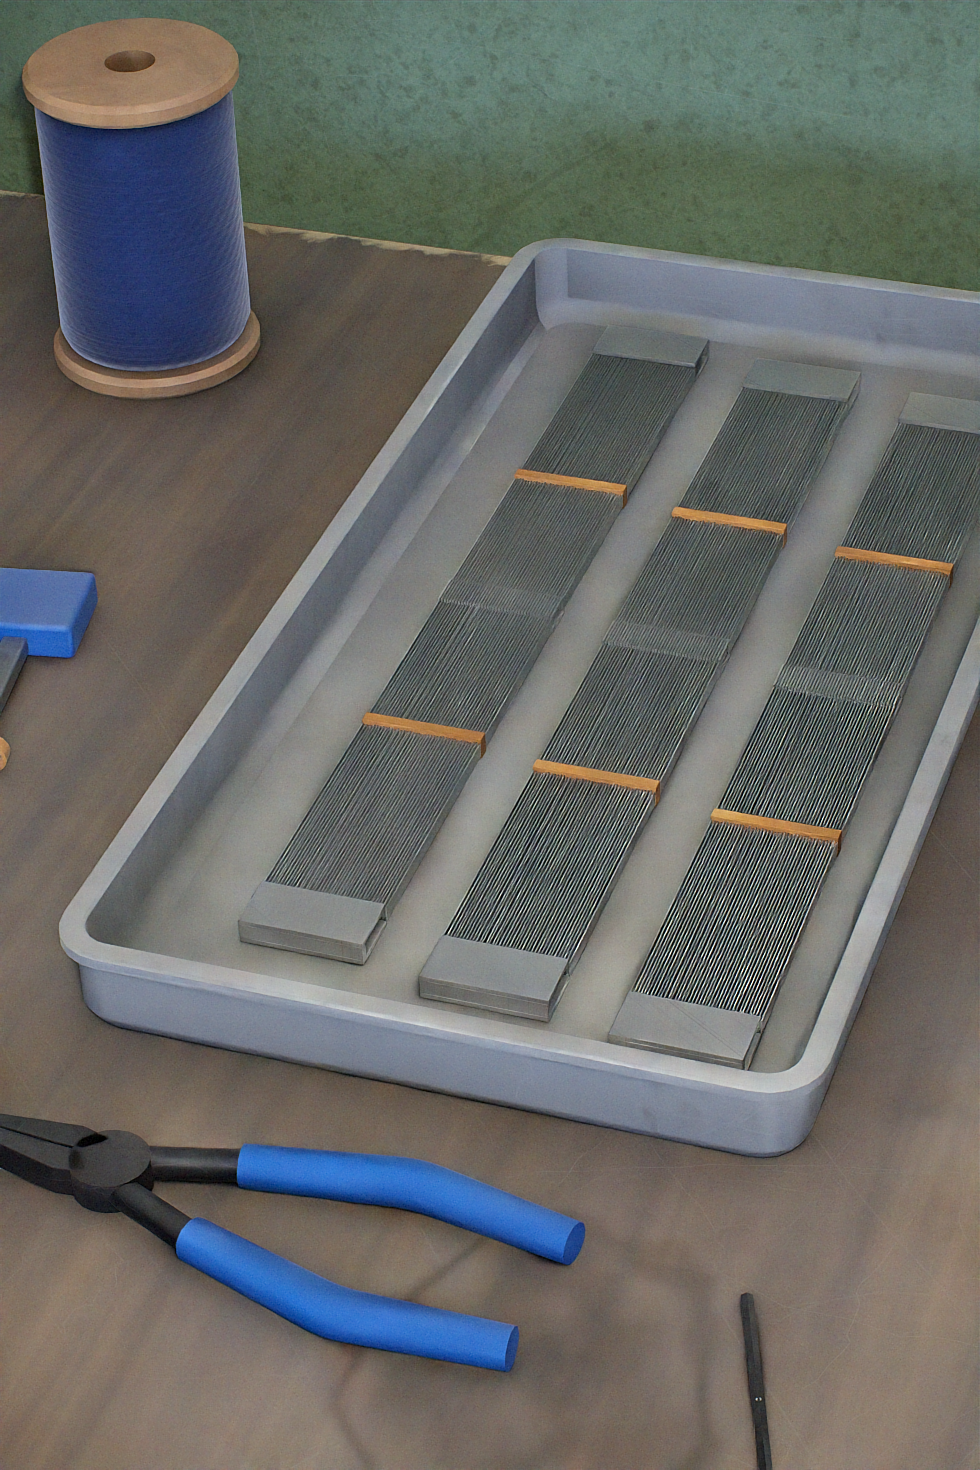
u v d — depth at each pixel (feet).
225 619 3.590
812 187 4.393
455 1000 3.068
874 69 4.272
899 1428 2.671
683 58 4.348
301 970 3.115
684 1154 2.926
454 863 3.231
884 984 3.093
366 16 4.461
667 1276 2.811
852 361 3.942
